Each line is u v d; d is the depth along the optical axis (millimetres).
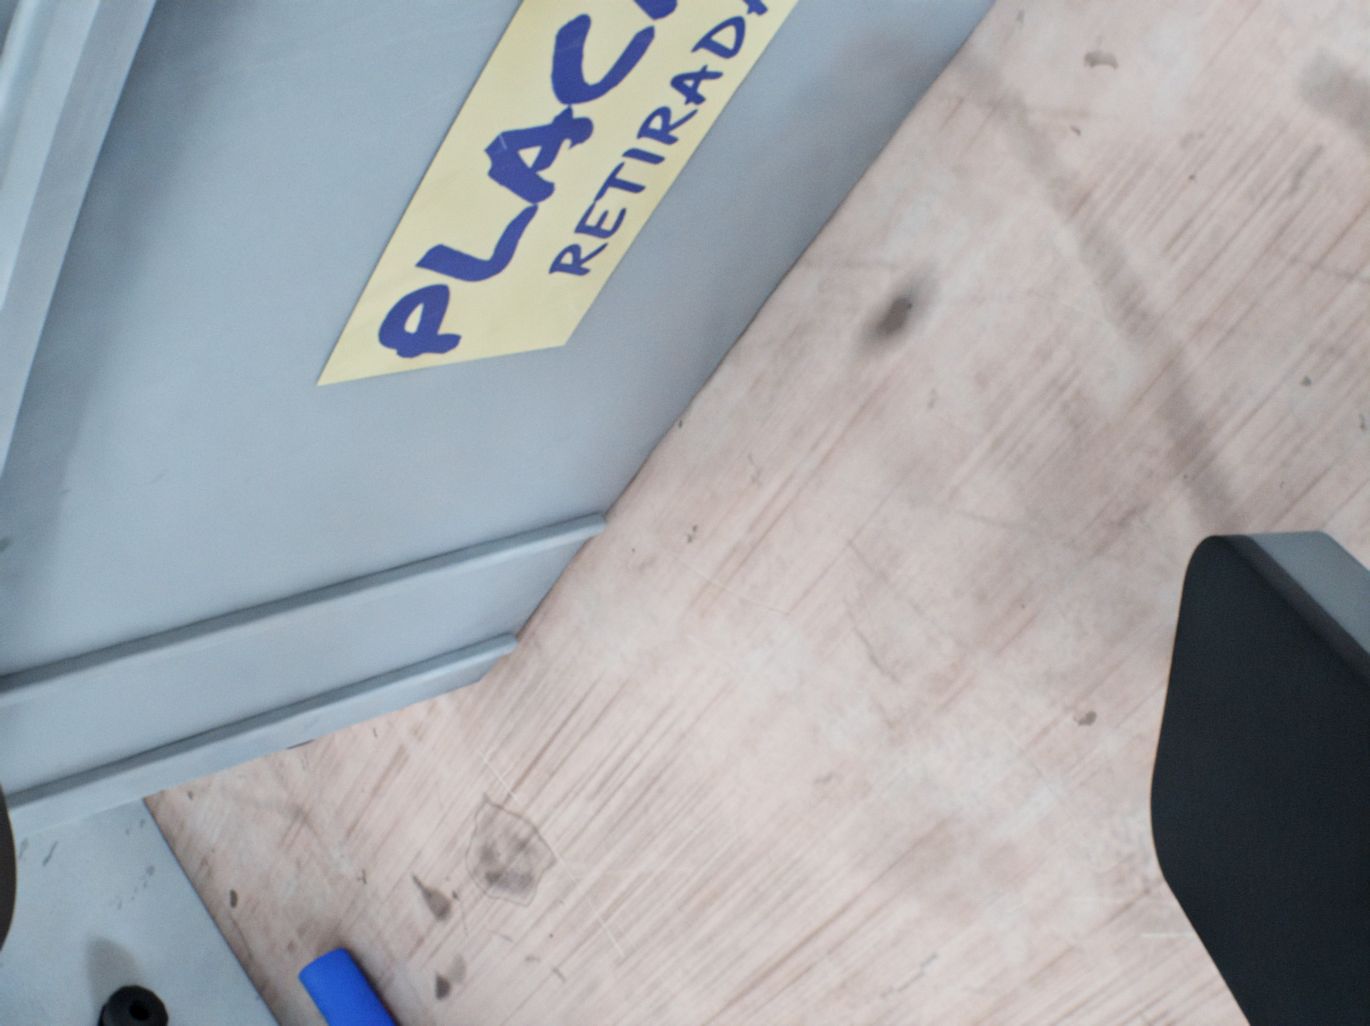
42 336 161
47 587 205
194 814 494
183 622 241
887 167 262
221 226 167
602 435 285
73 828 496
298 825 445
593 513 315
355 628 287
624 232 226
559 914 367
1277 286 218
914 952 293
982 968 283
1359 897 60
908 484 273
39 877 475
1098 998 265
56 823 272
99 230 154
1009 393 255
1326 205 209
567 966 369
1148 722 249
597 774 346
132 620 229
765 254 263
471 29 166
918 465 271
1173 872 82
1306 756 66
